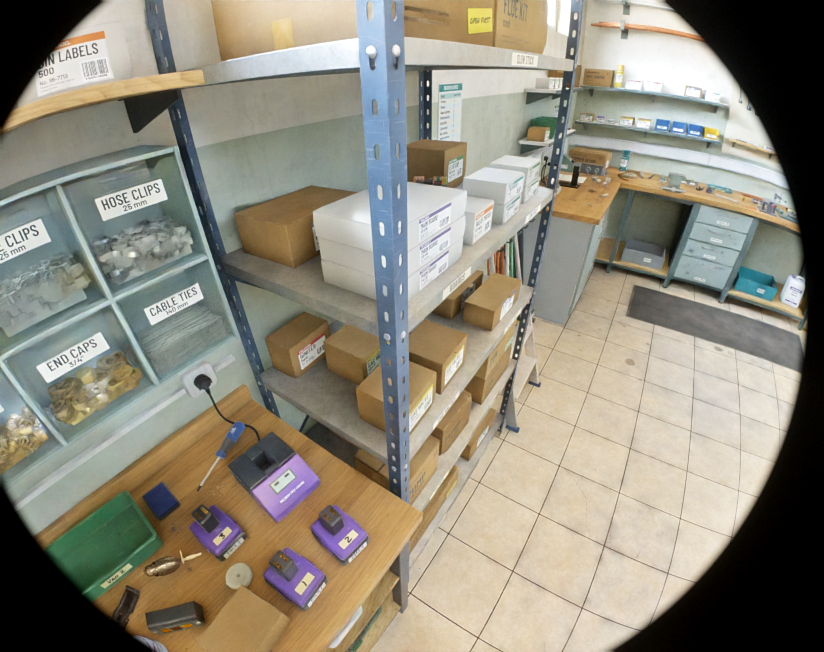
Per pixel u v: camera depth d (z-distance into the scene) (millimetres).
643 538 1402
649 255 3068
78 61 390
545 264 2552
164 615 563
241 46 544
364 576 671
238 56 560
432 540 1495
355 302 653
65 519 694
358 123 1103
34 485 642
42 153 520
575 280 2476
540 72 2248
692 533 1372
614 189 2707
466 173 1816
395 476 836
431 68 1211
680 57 2534
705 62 2417
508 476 1727
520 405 2094
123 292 583
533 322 2740
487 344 1139
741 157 2618
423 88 1267
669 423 1896
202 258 682
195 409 952
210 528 698
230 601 584
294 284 718
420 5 432
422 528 1332
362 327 626
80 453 721
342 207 644
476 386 1393
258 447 857
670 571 1255
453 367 993
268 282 742
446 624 1219
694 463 1668
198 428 949
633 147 3117
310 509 794
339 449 1293
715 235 2622
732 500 1452
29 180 487
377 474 1037
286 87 861
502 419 1841
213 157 778
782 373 2083
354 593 645
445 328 1032
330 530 688
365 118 412
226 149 796
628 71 2853
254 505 803
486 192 907
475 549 1452
